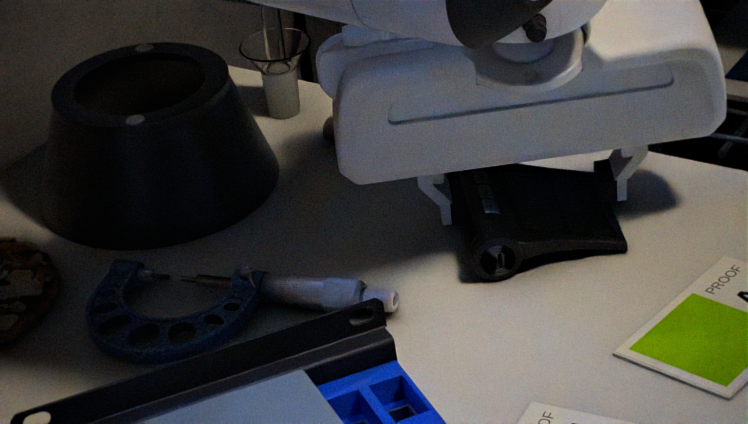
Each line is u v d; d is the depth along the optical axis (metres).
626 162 0.983
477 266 0.950
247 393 0.694
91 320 0.949
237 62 1.314
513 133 0.947
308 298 0.942
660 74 0.934
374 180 0.961
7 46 1.110
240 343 0.701
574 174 1.024
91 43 1.175
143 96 1.111
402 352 0.913
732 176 1.021
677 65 0.926
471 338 0.917
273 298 0.952
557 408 0.859
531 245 0.951
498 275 0.954
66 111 1.023
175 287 0.983
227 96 1.034
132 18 1.204
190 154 1.013
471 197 0.981
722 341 0.890
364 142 0.941
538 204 0.987
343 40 0.913
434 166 0.957
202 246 1.015
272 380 0.700
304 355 0.712
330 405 0.700
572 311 0.928
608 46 0.910
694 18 0.923
